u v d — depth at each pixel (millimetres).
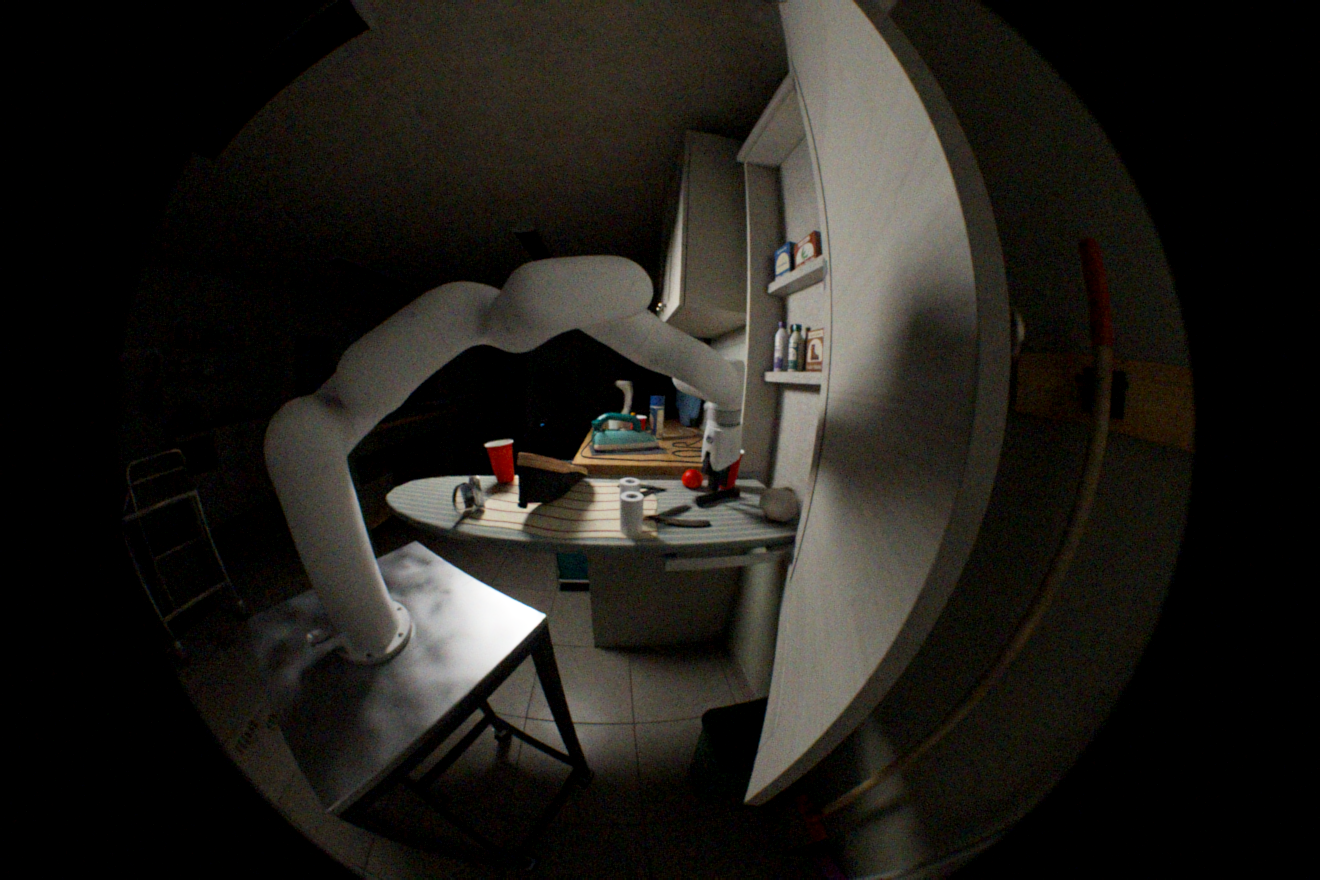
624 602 1082
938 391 93
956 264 67
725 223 872
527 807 342
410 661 207
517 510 591
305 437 149
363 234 1329
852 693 95
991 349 60
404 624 249
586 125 886
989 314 58
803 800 284
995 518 225
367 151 601
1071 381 113
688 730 711
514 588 1443
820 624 209
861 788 184
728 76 572
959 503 71
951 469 78
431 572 379
